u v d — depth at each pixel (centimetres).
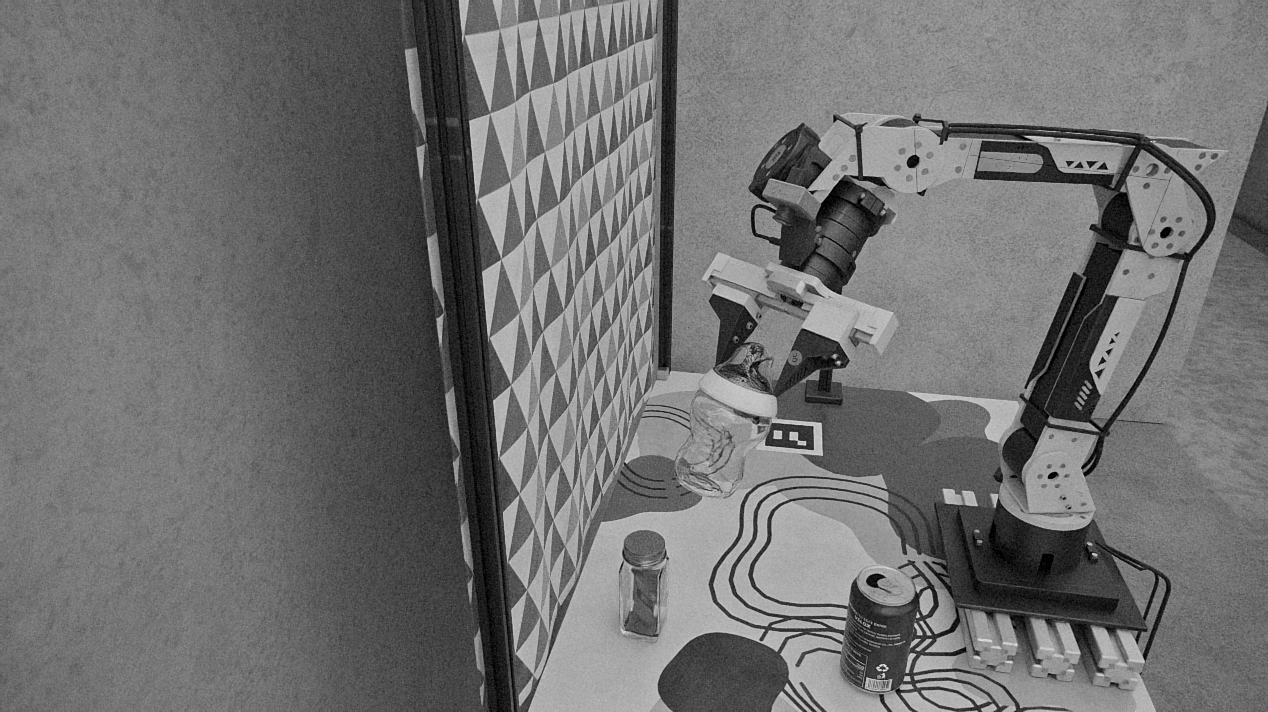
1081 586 87.9
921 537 105.2
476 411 56.0
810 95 267.3
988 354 294.1
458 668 111.4
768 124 273.5
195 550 57.2
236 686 63.0
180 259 53.6
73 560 47.0
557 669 85.7
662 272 137.8
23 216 42.3
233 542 61.3
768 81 267.8
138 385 50.9
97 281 47.2
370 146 76.9
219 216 57.0
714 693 82.9
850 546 103.6
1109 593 87.0
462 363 54.8
